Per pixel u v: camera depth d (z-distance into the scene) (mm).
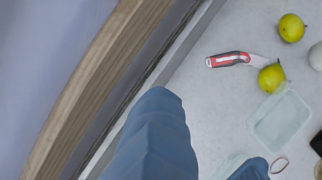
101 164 631
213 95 602
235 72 587
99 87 461
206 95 607
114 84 510
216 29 600
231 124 588
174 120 110
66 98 424
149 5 411
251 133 573
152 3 415
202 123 609
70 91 421
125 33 411
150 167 61
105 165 675
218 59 575
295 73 541
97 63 405
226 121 592
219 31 598
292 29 484
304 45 533
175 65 595
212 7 531
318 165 516
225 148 592
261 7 566
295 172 535
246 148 576
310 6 525
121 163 81
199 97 612
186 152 86
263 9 564
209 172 602
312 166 521
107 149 585
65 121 430
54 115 432
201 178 608
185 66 623
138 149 78
